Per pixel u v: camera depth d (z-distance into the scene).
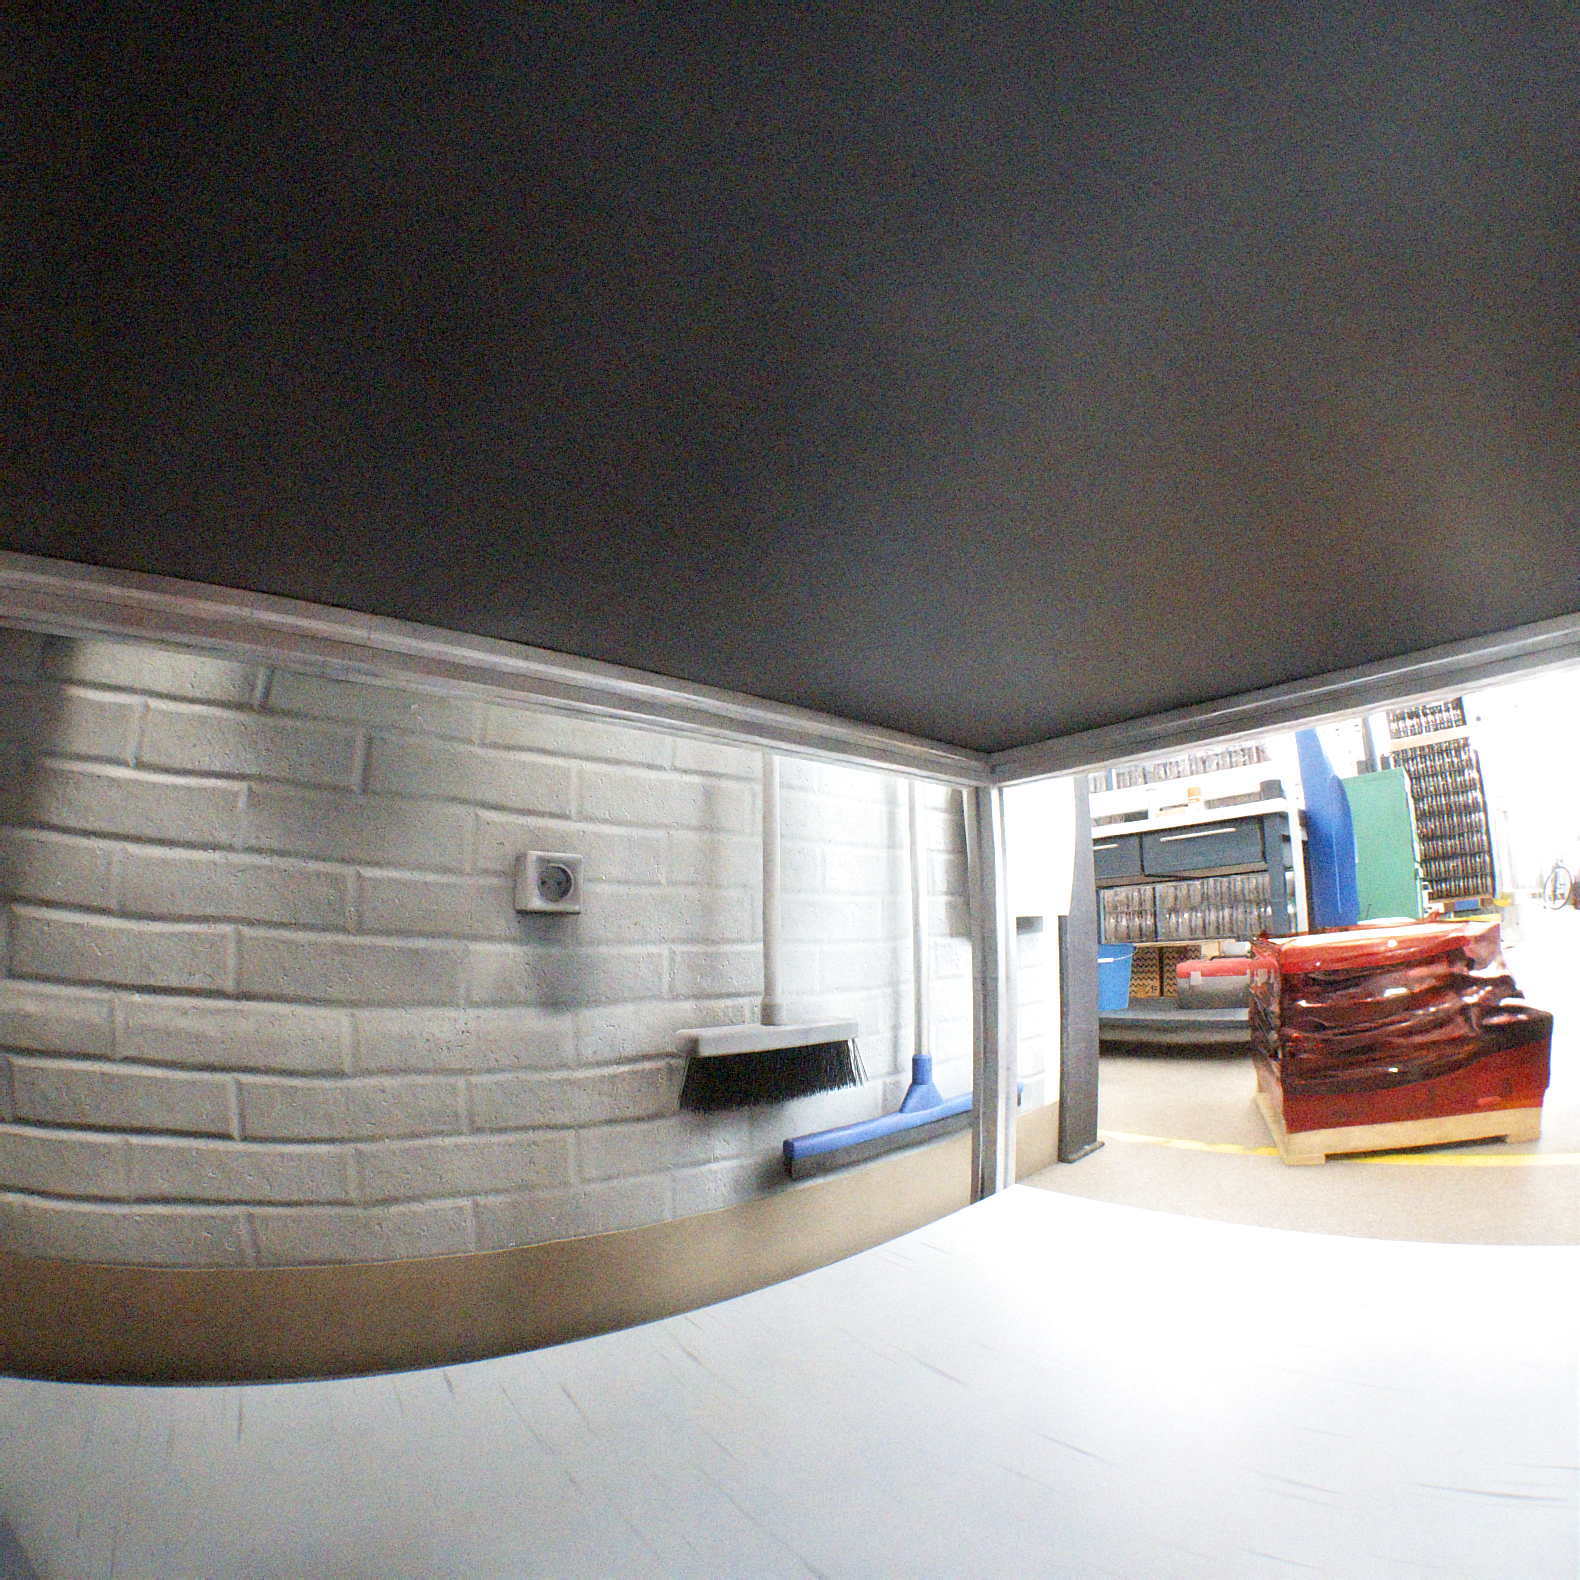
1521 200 0.094
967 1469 0.267
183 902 0.551
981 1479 0.257
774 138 0.139
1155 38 0.095
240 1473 0.186
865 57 0.114
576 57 0.109
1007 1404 0.325
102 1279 0.395
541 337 0.210
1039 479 0.298
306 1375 0.500
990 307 0.199
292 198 0.130
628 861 0.885
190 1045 0.528
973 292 0.194
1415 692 0.445
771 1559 0.206
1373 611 0.390
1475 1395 0.190
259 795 0.619
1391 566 0.330
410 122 0.118
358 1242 0.587
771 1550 0.213
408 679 0.436
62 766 0.481
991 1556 0.198
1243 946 2.734
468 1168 0.685
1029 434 0.266
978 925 0.793
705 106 0.128
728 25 0.104
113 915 0.500
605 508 0.323
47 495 0.222
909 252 0.179
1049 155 0.138
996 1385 0.348
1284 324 0.181
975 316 0.204
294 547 0.324
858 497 0.320
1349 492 0.270
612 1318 0.741
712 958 0.937
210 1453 0.190
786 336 0.218
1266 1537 0.163
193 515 0.275
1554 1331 0.200
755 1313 0.464
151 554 0.300
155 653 0.557
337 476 0.271
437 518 0.318
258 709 0.628
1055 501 0.314
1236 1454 0.229
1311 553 0.332
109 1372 0.360
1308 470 0.261
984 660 0.526
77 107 0.068
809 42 0.110
